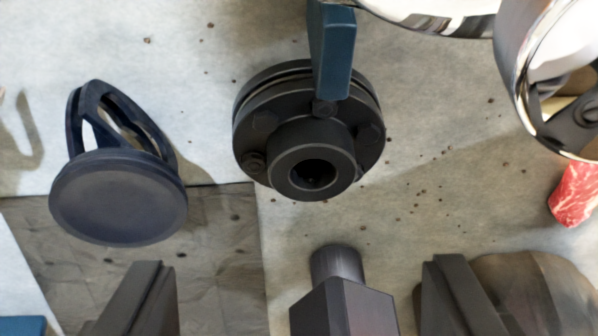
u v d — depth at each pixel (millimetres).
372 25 327
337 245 446
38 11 309
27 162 376
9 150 369
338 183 317
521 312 428
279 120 311
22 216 405
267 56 336
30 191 393
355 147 327
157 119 360
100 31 319
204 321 501
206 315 495
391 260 465
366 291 417
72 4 308
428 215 433
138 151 298
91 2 307
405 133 380
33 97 344
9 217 405
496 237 455
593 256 478
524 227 449
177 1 310
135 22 316
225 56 334
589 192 412
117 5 309
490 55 344
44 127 359
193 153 380
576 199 416
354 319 396
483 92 362
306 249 450
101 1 307
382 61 343
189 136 370
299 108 307
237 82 346
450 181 411
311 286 481
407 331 534
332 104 301
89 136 365
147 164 295
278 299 490
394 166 398
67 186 296
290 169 308
